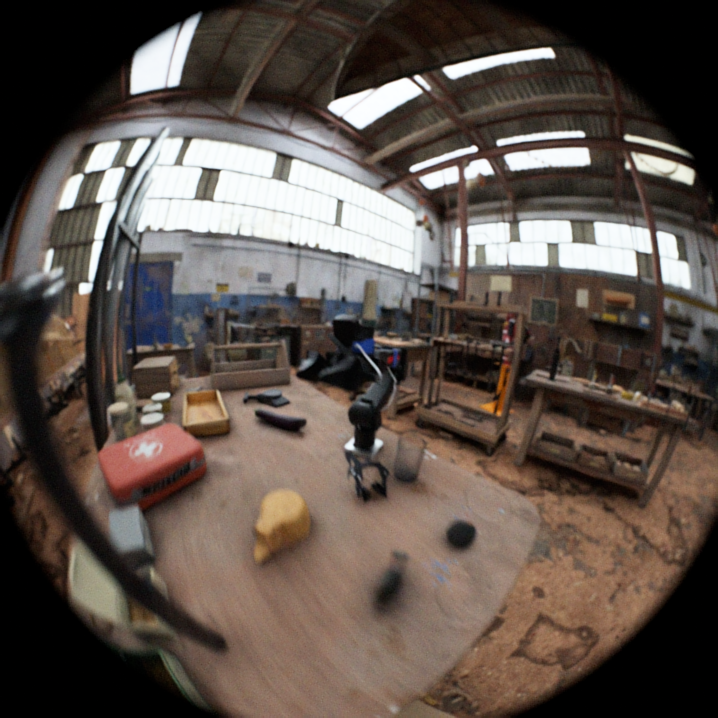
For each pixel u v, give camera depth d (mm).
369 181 5483
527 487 1307
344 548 301
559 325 3001
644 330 1676
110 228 641
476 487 457
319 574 244
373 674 84
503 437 2045
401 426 2372
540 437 1549
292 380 1233
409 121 3628
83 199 1184
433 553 289
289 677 66
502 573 221
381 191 5823
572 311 2785
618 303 2077
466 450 1917
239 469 466
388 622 167
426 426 2404
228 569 212
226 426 609
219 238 3413
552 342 2889
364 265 5787
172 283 3039
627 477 813
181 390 883
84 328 2007
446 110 2382
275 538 286
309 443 632
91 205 1415
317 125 3951
